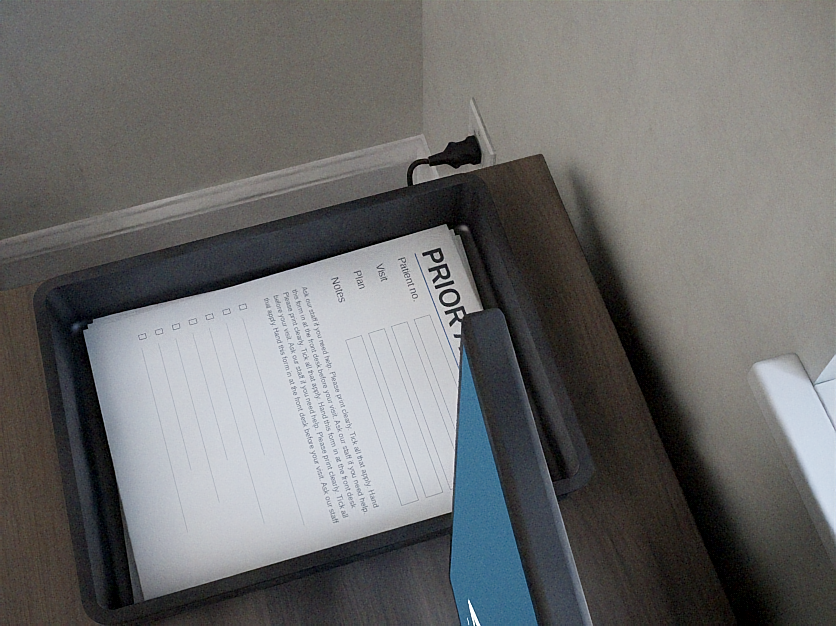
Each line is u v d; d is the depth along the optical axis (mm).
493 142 1243
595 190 931
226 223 1694
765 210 636
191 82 1429
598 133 885
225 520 779
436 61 1432
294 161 1634
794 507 705
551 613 325
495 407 354
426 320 844
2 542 785
